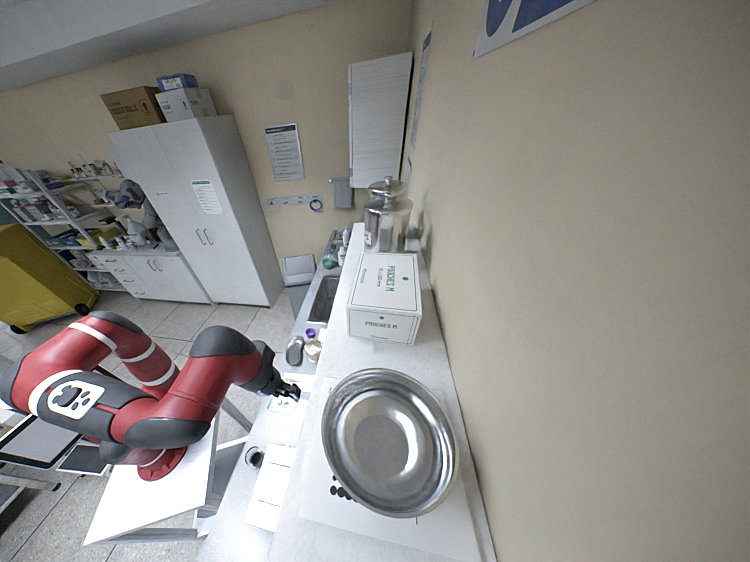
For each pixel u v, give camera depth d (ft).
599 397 0.367
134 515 2.637
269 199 7.798
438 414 0.701
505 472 0.594
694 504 0.255
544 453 0.471
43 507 5.098
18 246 8.667
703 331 0.257
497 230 0.712
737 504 0.226
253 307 9.703
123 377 7.637
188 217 6.989
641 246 0.322
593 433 0.373
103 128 7.397
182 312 10.009
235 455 4.743
